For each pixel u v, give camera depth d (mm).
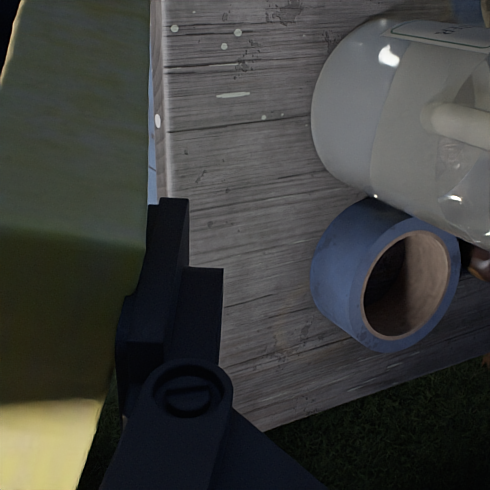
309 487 90
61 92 125
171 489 82
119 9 150
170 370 98
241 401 542
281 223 507
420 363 632
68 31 139
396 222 497
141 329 100
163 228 121
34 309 108
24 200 102
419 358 630
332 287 511
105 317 111
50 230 100
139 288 108
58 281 105
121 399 106
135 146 120
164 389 98
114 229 104
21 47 131
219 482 90
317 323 555
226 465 92
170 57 426
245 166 477
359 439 1880
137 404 92
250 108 464
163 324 101
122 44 142
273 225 504
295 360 556
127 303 107
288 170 495
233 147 467
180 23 422
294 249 520
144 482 83
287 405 568
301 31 465
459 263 541
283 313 535
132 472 84
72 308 108
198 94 443
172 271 111
